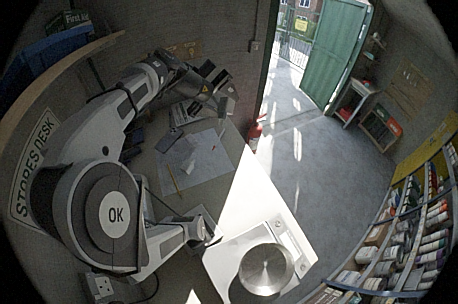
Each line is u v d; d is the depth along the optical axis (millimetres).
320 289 672
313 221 1182
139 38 417
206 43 597
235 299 225
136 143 577
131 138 610
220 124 675
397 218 626
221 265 286
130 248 55
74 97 265
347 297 367
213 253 306
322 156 1670
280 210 440
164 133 635
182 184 488
